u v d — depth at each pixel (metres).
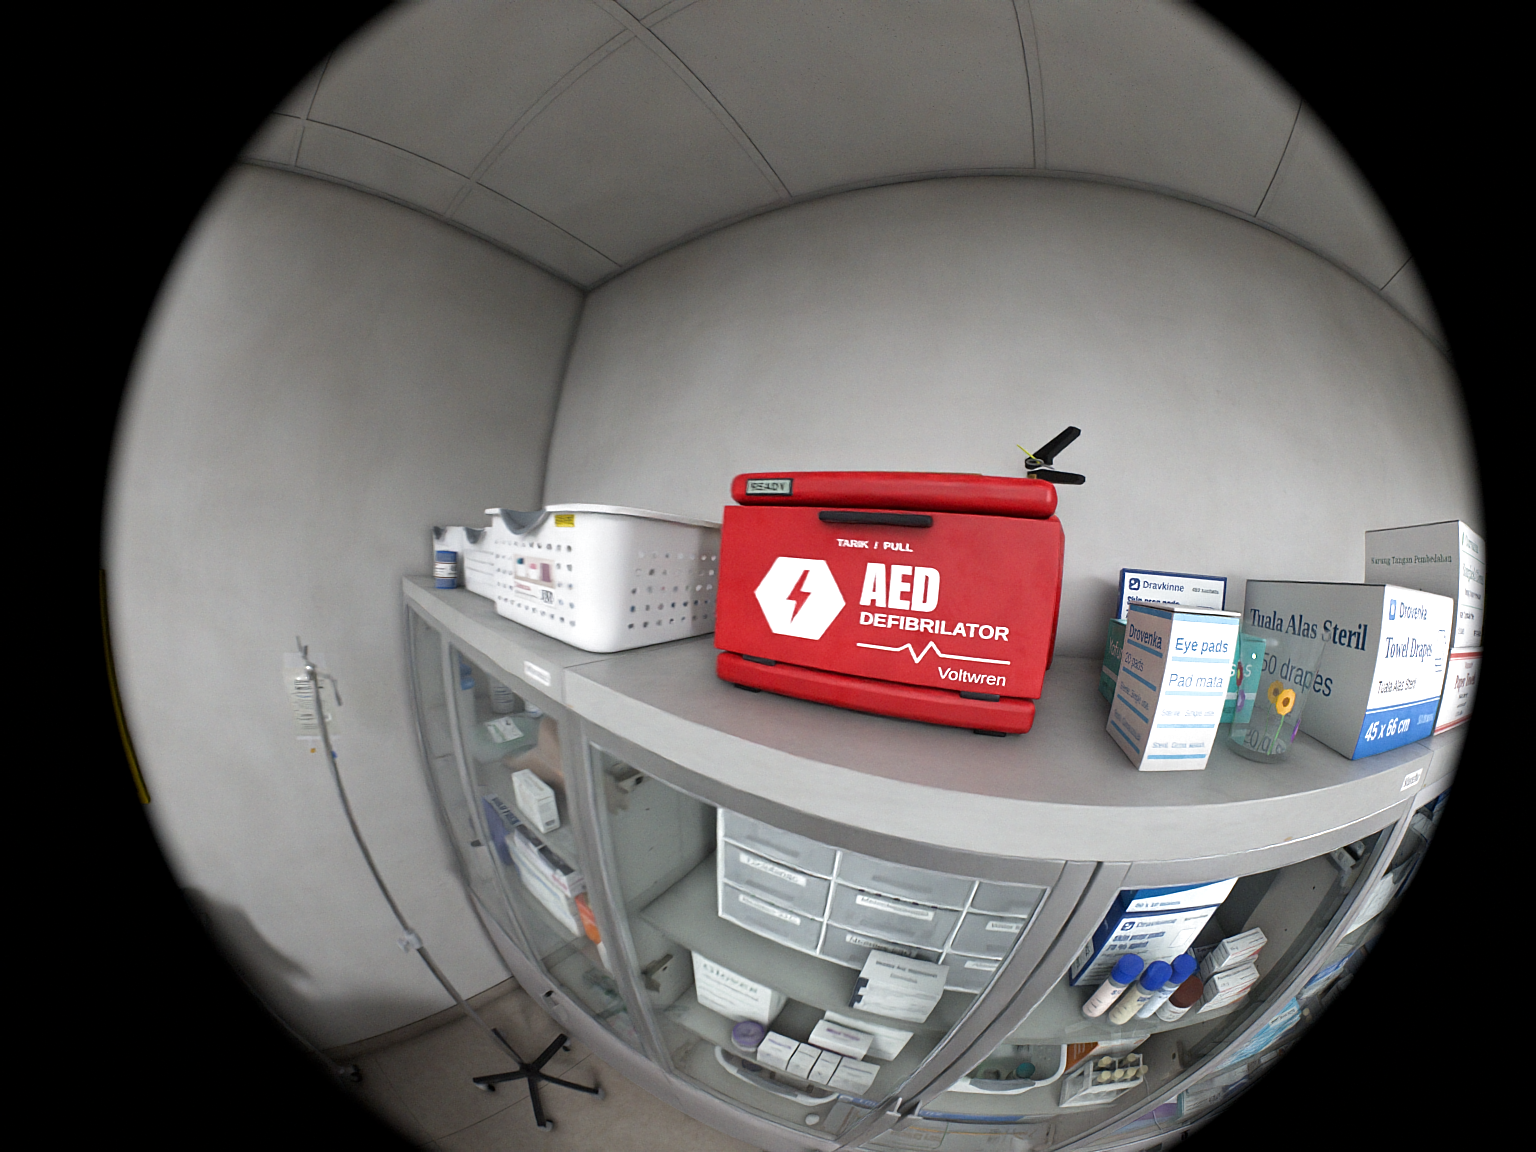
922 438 0.616
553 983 0.500
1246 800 0.096
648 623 0.427
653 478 0.867
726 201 0.716
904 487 0.268
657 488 0.860
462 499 0.842
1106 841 0.137
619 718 0.281
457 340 0.722
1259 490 0.345
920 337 0.612
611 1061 0.476
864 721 0.275
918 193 0.594
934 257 0.592
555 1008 0.494
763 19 0.203
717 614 0.329
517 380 0.932
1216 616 0.150
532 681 0.343
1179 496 0.427
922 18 0.168
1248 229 0.232
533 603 0.416
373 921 0.367
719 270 0.810
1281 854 0.068
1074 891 0.143
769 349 0.742
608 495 0.937
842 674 0.293
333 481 0.490
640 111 0.399
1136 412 0.455
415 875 0.574
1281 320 0.254
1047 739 0.233
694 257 0.850
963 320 0.577
